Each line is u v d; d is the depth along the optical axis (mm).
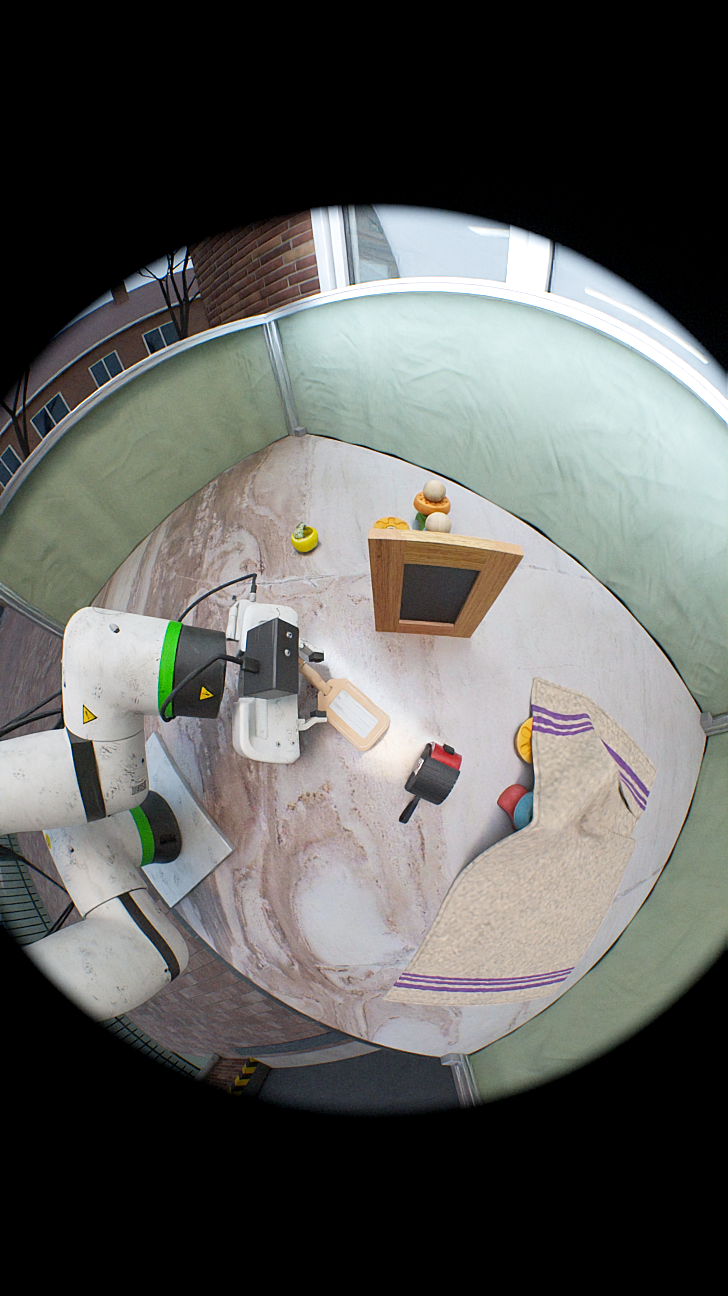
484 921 268
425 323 220
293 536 509
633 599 429
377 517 554
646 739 349
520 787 338
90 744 133
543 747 334
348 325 280
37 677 1321
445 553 255
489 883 294
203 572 532
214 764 385
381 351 341
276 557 527
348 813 357
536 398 265
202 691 212
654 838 260
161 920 141
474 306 132
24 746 70
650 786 307
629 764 334
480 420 396
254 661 210
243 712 246
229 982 546
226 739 400
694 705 350
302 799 365
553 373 191
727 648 206
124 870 156
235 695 426
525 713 394
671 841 239
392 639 448
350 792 368
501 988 184
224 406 502
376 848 336
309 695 421
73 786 106
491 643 439
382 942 268
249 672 221
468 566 269
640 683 392
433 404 431
